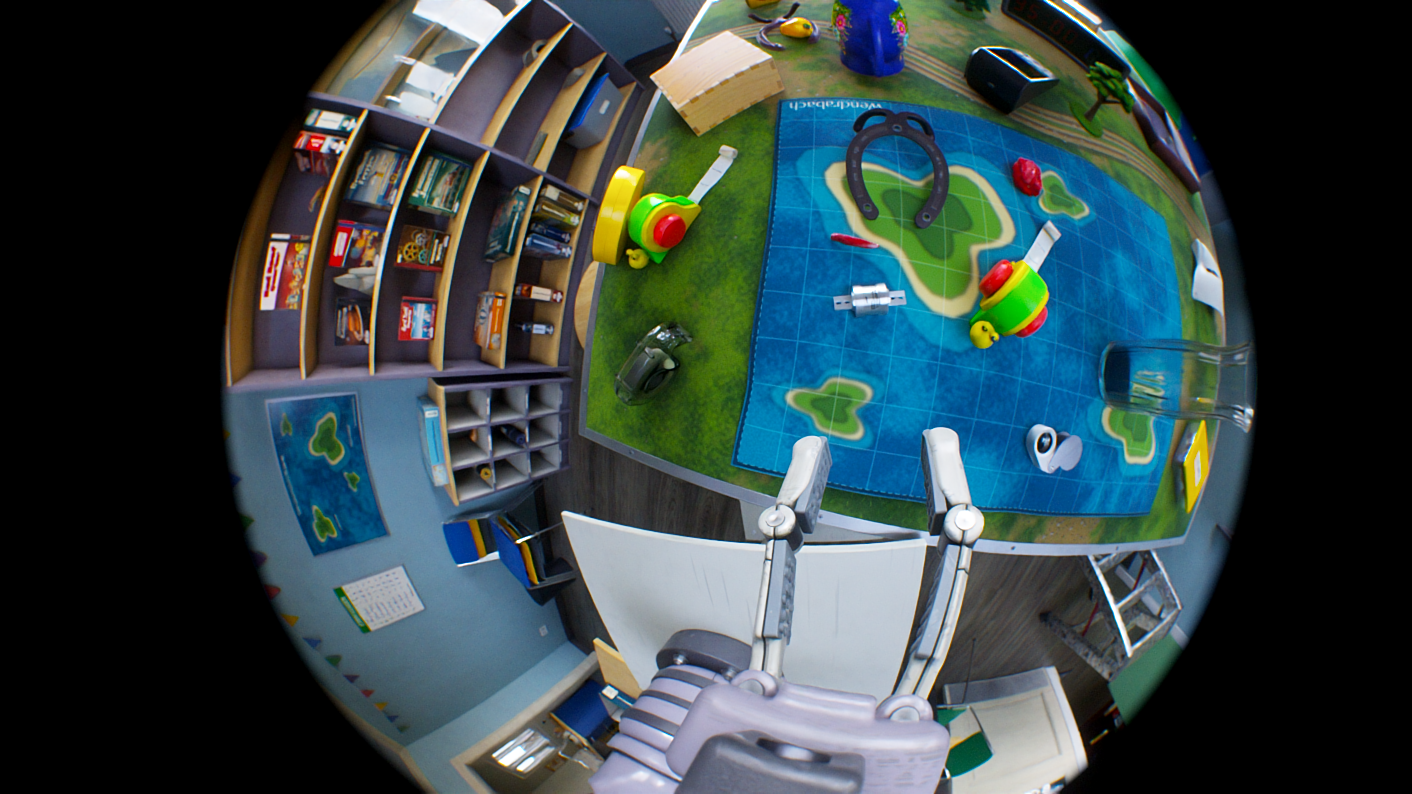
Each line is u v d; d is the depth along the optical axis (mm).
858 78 223
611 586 384
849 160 224
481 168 750
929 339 234
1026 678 559
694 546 315
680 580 328
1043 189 159
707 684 233
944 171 190
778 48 248
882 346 251
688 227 317
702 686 229
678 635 324
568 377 1675
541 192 1162
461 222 779
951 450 78
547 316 1553
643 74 1409
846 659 251
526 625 1589
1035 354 191
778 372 287
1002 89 122
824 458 106
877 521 261
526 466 1397
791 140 261
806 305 274
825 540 1151
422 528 904
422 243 692
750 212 290
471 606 1119
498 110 766
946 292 224
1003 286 164
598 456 1614
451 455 1006
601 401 379
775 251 279
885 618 236
